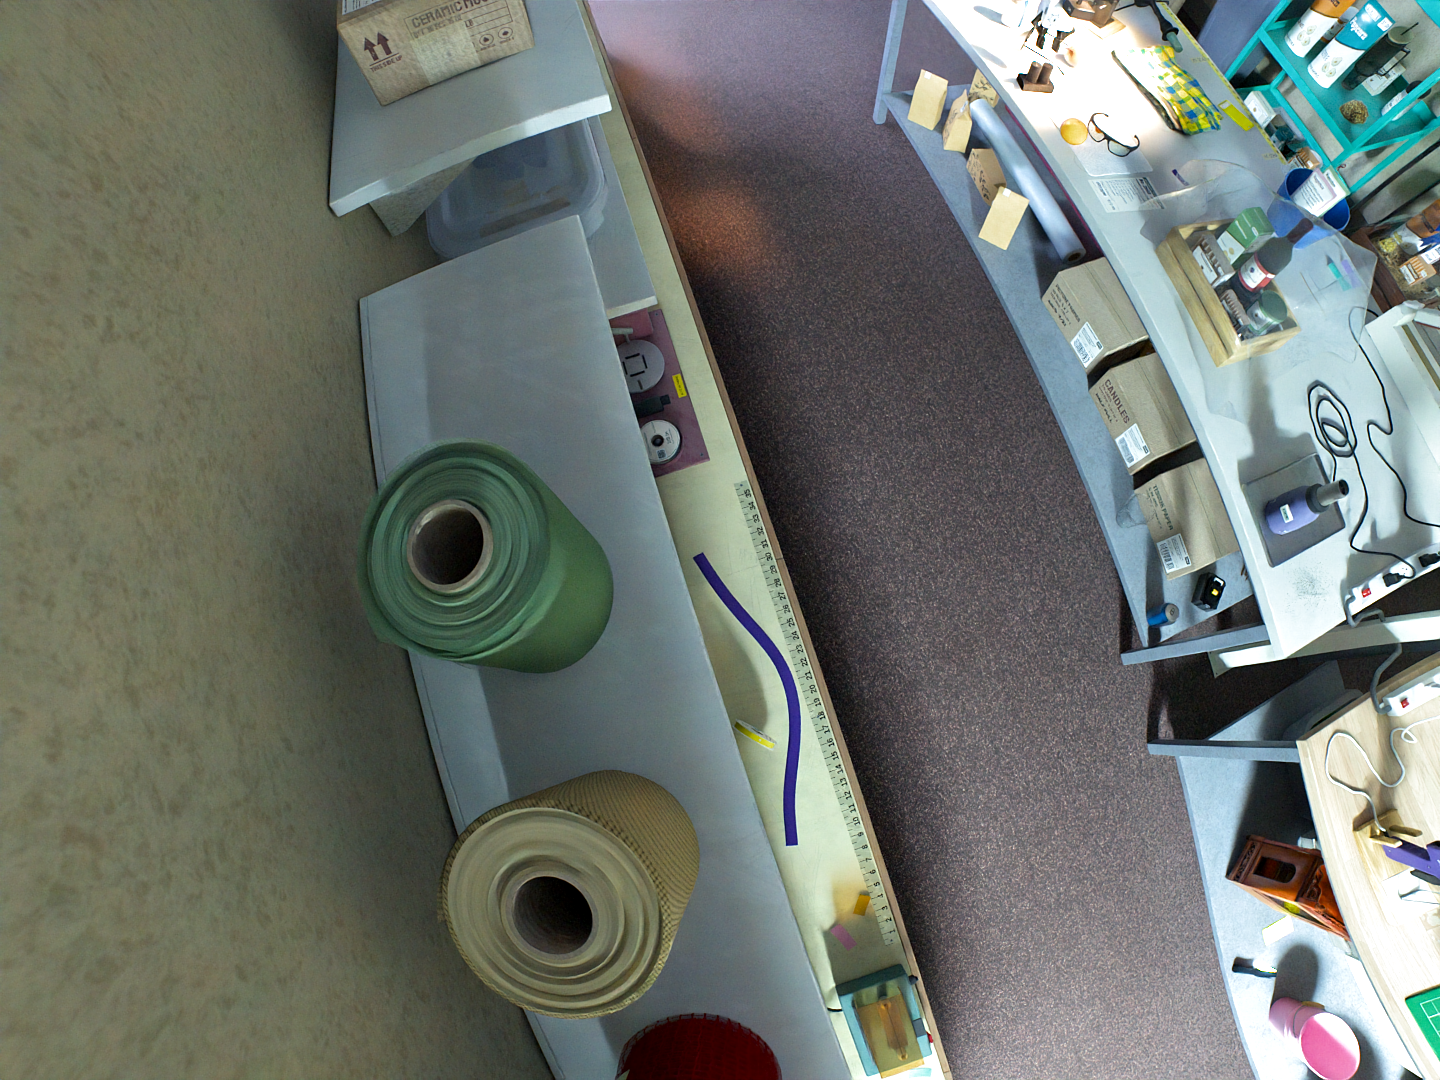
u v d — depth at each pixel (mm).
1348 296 1477
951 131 2283
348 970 257
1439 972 1105
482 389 504
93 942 152
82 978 148
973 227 2303
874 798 2096
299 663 325
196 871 194
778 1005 406
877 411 2366
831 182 2584
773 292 2474
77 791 161
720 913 422
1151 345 2122
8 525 163
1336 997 1680
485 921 284
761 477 2323
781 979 411
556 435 494
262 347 356
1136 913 1967
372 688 399
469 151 500
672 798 430
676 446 1367
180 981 171
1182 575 2020
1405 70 2171
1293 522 1239
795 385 2392
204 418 284
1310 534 1323
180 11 308
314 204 461
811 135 2644
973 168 2315
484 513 331
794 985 409
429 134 494
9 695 151
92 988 149
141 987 160
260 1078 184
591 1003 274
